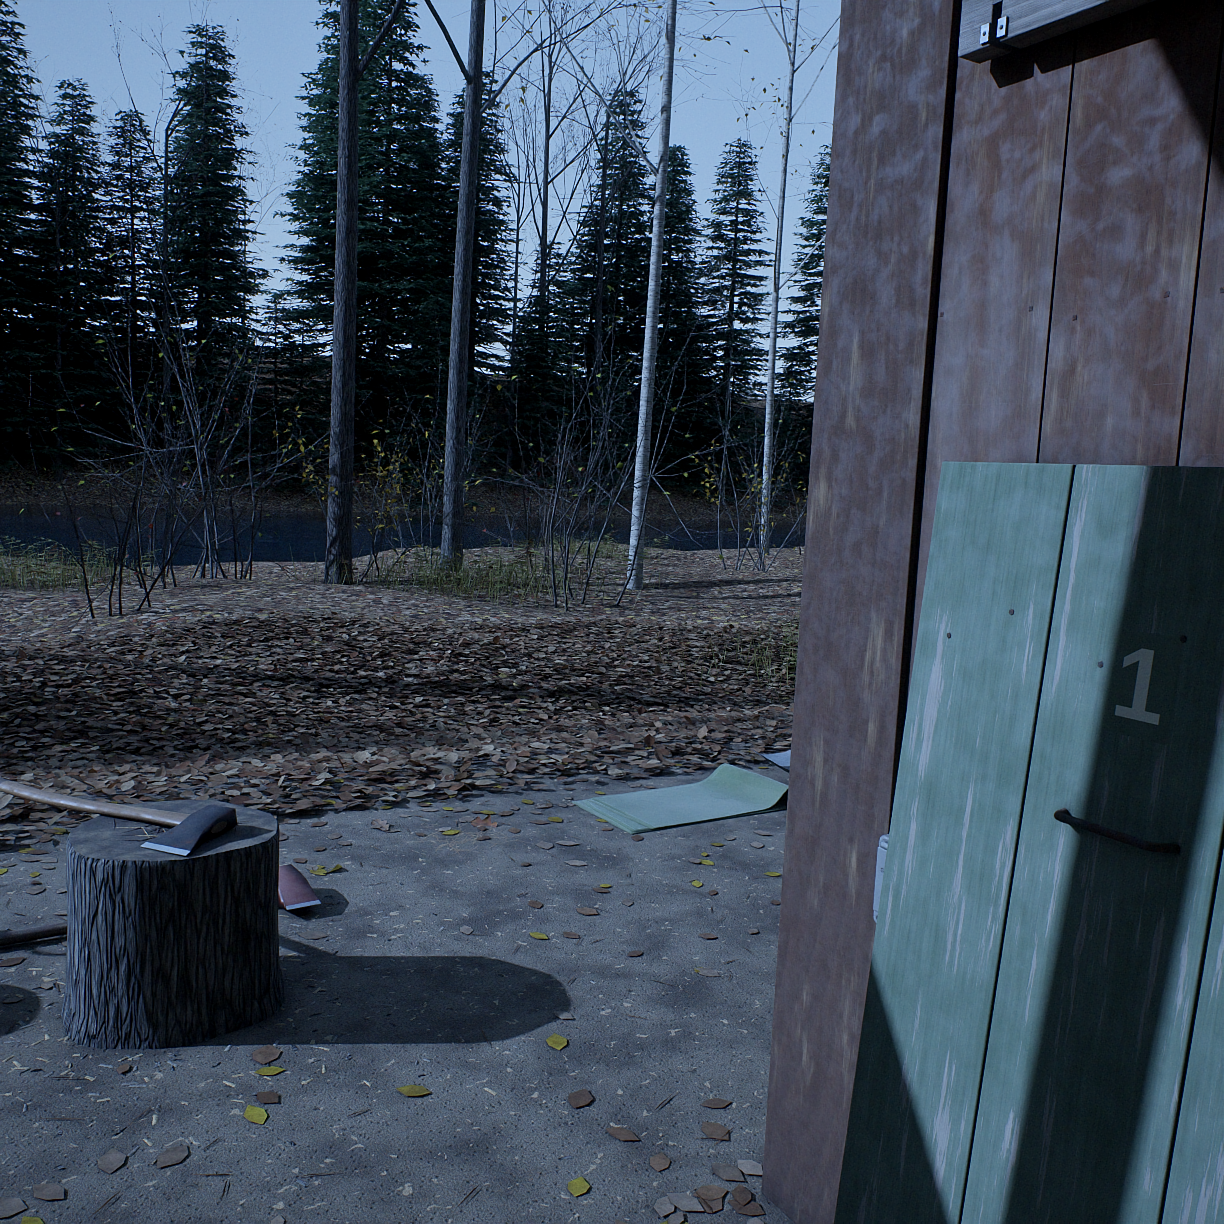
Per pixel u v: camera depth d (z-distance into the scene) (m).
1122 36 1.233
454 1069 2.125
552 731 5.711
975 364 1.415
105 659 6.699
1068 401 1.301
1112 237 1.249
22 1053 2.111
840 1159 1.640
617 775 4.199
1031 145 1.337
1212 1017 1.001
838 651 1.621
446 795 3.866
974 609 1.255
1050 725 1.162
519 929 2.783
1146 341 1.217
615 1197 1.773
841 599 1.614
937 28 1.440
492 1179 1.803
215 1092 2.012
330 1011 2.326
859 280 1.569
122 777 4.060
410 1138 1.902
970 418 1.423
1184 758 1.038
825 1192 1.669
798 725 1.699
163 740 5.499
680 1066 2.174
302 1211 1.705
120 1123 1.906
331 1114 1.961
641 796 3.953
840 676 1.619
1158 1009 1.044
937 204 1.448
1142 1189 1.046
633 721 6.113
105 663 6.470
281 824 3.493
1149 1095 1.046
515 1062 2.161
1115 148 1.243
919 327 1.477
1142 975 1.059
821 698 1.654
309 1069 2.102
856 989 1.604
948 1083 1.243
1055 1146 1.126
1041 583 1.182
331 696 6.601
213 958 2.192
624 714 6.601
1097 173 1.263
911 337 1.489
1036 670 1.181
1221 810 1.006
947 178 1.447
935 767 1.287
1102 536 1.125
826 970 1.657
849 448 1.593
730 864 3.322
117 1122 1.908
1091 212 1.270
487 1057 2.174
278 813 3.599
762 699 7.239
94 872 2.117
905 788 1.324
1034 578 1.190
